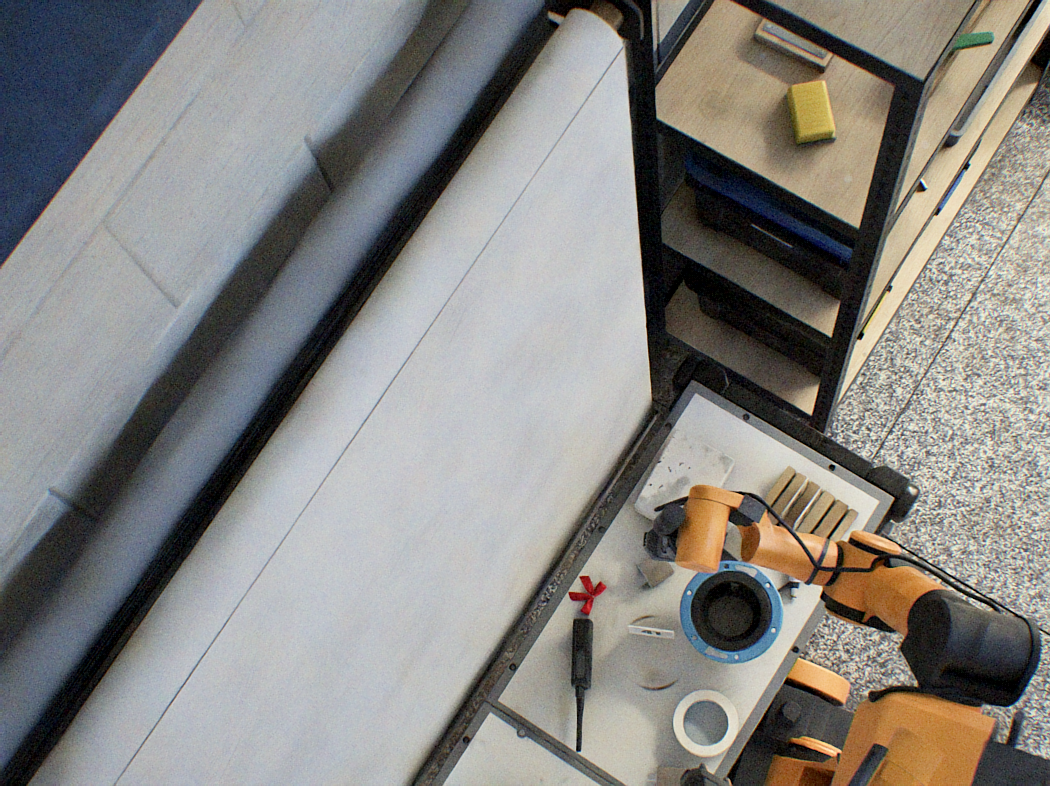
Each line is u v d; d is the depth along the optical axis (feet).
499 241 5.495
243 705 5.722
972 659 6.843
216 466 5.251
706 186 9.350
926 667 6.896
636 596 9.233
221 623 5.098
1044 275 11.830
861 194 8.222
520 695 9.132
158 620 5.028
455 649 8.391
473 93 5.516
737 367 11.492
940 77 8.325
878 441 11.591
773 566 7.761
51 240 4.384
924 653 6.939
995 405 11.591
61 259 4.476
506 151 5.369
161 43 4.271
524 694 9.132
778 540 7.719
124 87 4.229
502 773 9.020
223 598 5.066
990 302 11.808
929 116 8.309
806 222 9.748
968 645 6.843
